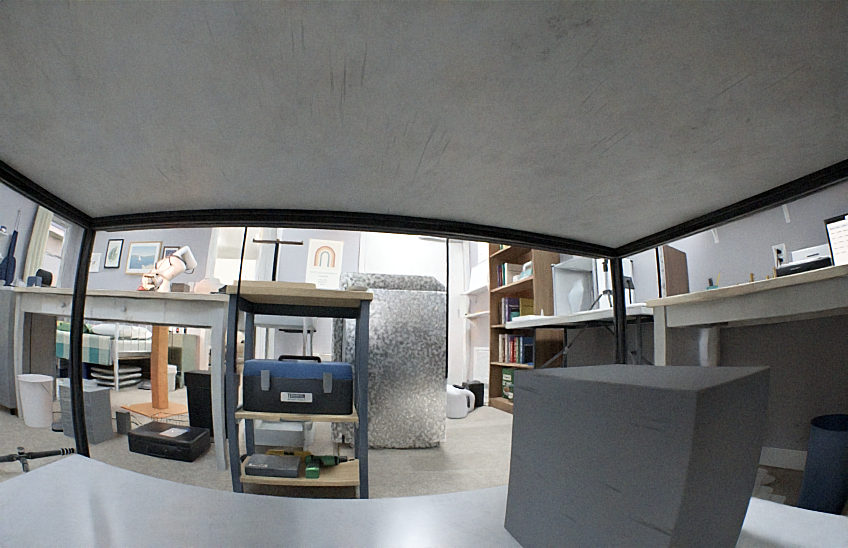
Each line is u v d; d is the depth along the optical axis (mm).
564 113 336
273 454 1114
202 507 463
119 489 404
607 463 292
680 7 126
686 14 130
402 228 713
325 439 1738
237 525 437
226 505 498
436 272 4091
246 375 969
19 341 759
